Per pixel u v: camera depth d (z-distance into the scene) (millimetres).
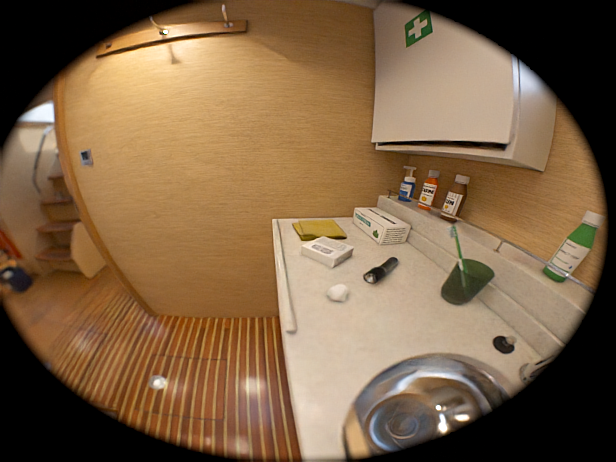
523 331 176
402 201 645
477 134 232
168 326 956
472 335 211
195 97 467
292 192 701
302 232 568
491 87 164
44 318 692
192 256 803
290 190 696
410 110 378
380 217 580
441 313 272
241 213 721
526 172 261
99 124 438
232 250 810
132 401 420
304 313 294
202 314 1060
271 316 1133
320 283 373
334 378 176
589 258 138
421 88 313
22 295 786
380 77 442
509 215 320
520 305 206
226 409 500
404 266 428
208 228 738
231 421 440
